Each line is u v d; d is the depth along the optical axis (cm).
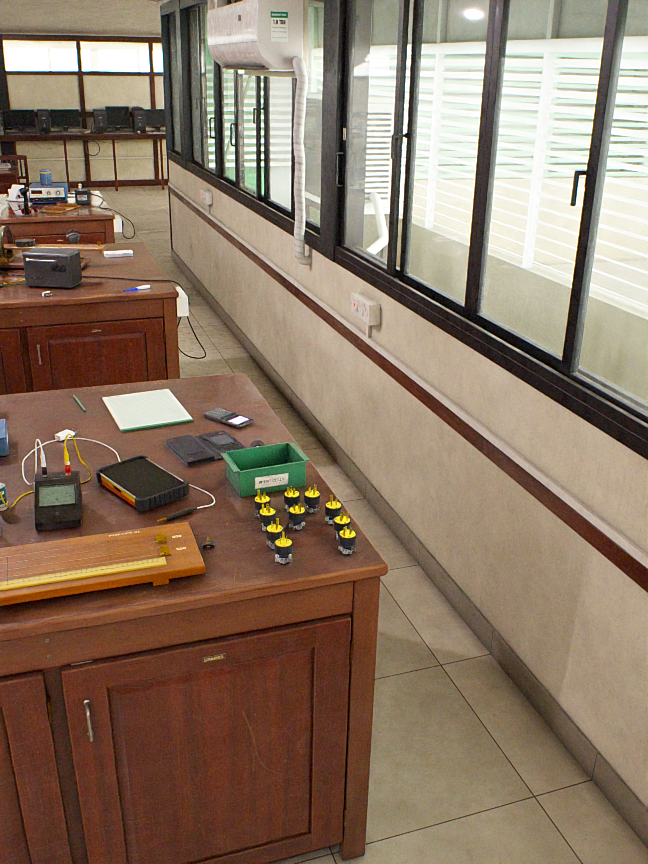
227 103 816.5
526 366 249.3
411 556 348.5
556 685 253.8
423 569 338.3
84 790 175.0
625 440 209.3
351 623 183.3
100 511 195.8
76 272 388.9
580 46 379.2
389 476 364.9
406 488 348.4
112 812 179.7
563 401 233.1
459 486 301.7
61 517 187.2
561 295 415.2
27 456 222.1
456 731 256.1
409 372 328.4
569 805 230.4
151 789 180.7
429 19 522.4
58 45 1725.3
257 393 268.6
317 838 204.0
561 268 856.9
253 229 541.2
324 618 180.9
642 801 218.9
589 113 388.9
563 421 235.3
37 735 165.8
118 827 181.9
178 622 168.1
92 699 166.8
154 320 388.7
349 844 210.4
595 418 220.1
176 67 802.0
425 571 336.6
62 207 586.9
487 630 291.0
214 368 558.4
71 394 264.2
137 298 381.7
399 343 338.5
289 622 177.3
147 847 186.8
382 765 242.9
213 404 259.1
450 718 261.3
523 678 270.6
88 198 620.3
